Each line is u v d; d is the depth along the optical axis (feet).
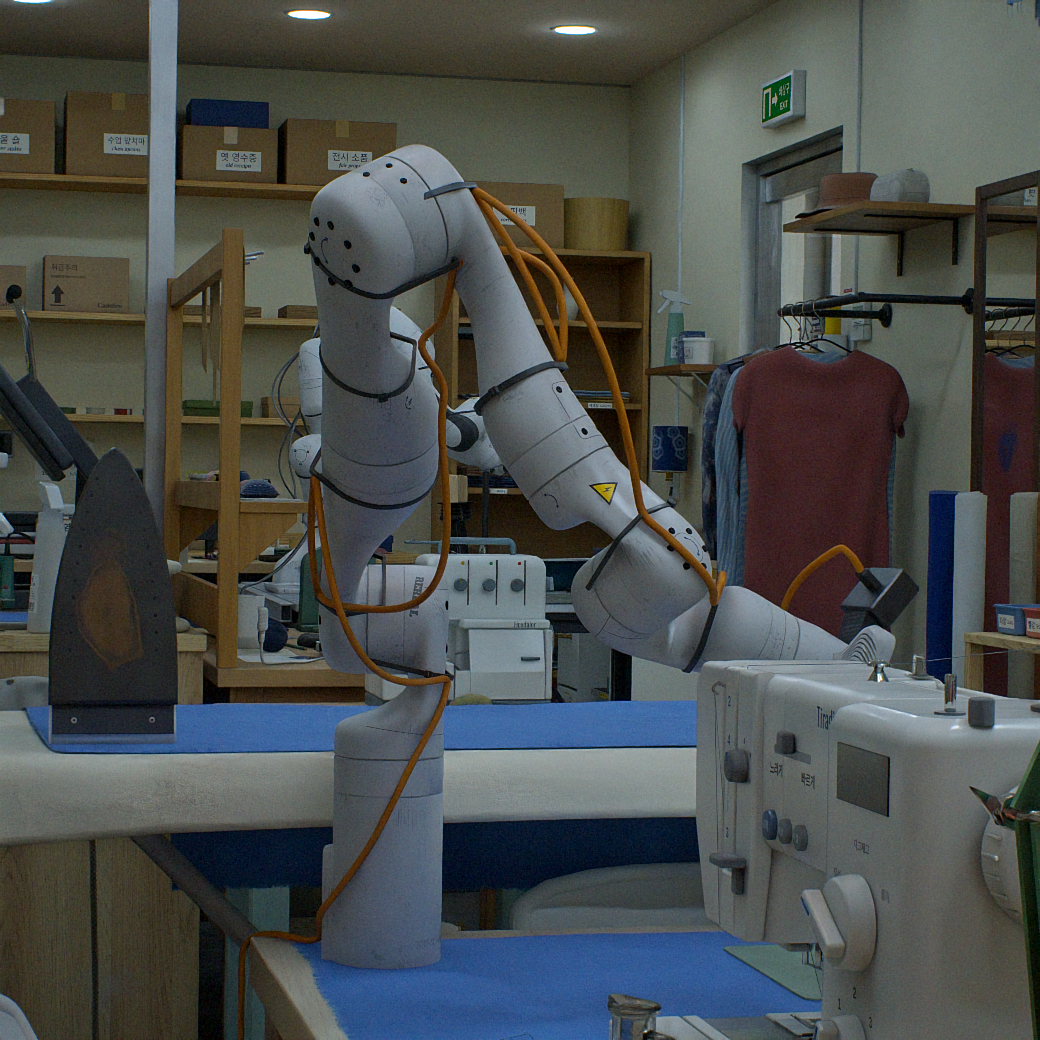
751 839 4.595
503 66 29.897
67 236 29.628
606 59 29.291
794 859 4.611
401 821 6.688
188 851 8.536
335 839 6.778
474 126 30.734
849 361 21.313
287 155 29.250
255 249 30.141
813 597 21.293
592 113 31.074
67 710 7.370
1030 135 19.564
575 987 6.484
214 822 6.975
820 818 4.287
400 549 30.605
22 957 14.384
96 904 8.465
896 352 22.281
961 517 17.913
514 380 5.708
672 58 29.151
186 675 14.575
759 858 4.594
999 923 3.714
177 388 18.318
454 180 5.789
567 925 7.551
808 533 21.236
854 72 23.410
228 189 29.219
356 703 14.628
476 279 5.822
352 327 5.875
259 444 30.189
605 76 30.515
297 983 6.488
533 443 5.691
